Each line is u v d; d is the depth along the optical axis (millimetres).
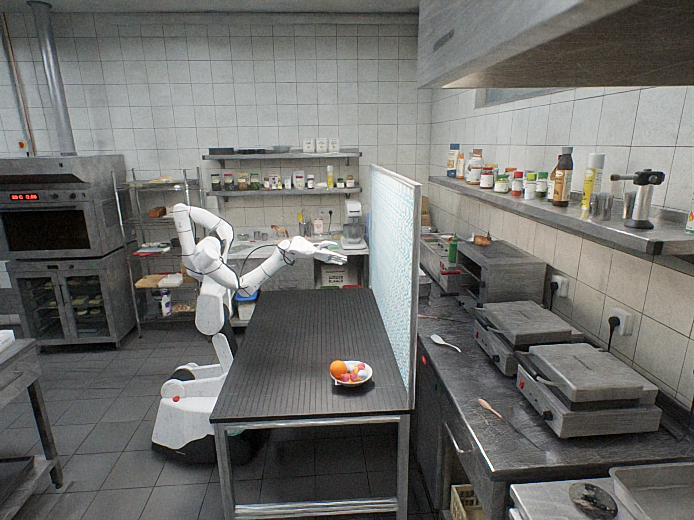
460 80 955
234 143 4103
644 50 966
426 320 2272
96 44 3780
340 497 2210
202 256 2053
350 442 2614
